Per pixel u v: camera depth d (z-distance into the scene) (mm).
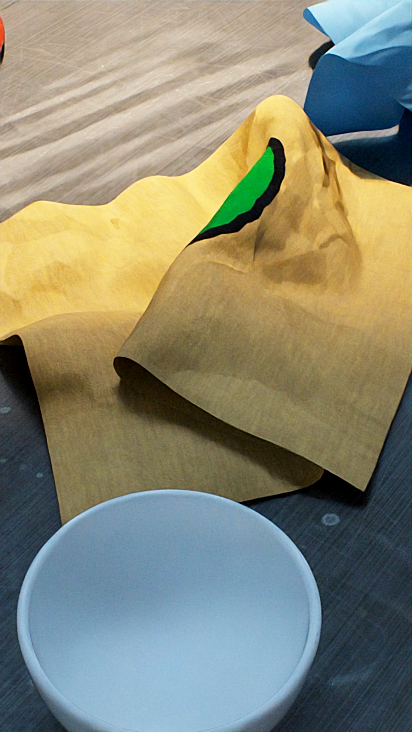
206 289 566
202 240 583
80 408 552
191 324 552
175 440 544
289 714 460
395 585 505
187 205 674
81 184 710
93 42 832
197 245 581
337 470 532
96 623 467
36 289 628
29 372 596
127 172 718
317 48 829
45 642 439
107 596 471
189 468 538
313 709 462
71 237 648
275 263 608
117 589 473
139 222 669
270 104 679
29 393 586
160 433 545
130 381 553
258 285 596
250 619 466
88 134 748
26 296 626
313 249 623
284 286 610
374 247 660
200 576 476
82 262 641
